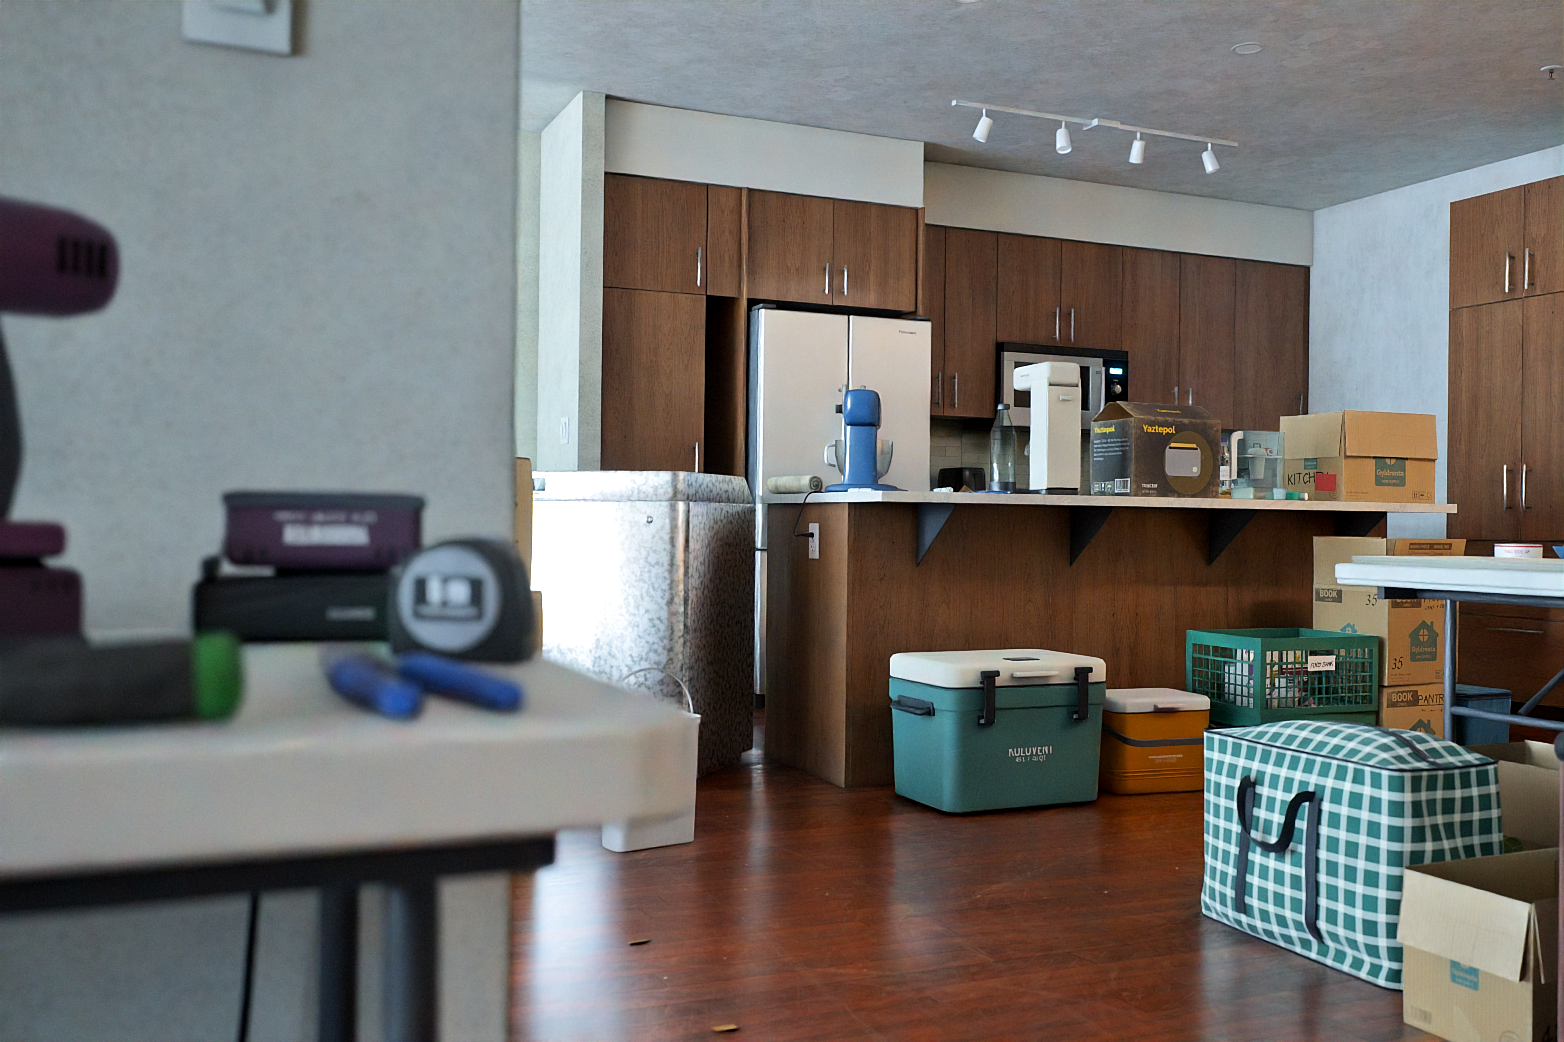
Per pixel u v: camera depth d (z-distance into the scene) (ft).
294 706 1.847
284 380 3.267
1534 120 19.948
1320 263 25.618
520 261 21.089
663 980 8.202
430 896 1.996
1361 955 8.400
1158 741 13.786
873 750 14.380
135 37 3.140
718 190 20.178
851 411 15.192
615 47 17.365
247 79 3.234
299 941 3.282
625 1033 7.346
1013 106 19.596
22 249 2.424
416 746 1.652
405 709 1.717
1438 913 7.418
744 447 20.204
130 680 1.608
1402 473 16.273
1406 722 14.903
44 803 1.497
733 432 20.504
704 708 14.570
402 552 2.839
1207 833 9.667
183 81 3.180
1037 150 21.873
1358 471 16.033
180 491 3.179
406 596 2.401
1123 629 15.620
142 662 1.618
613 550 14.088
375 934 3.351
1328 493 16.167
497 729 1.698
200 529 3.195
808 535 14.901
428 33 3.396
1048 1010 7.776
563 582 14.251
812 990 8.060
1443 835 8.282
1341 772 8.562
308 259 3.287
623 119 19.544
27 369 3.056
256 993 3.245
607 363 19.526
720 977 8.269
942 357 22.744
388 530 2.830
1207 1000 7.974
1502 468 19.716
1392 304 24.092
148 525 3.153
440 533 3.410
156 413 3.159
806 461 20.101
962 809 12.892
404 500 2.835
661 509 13.986
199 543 3.195
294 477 3.276
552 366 20.400
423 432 3.393
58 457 3.081
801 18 16.287
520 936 9.033
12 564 2.444
